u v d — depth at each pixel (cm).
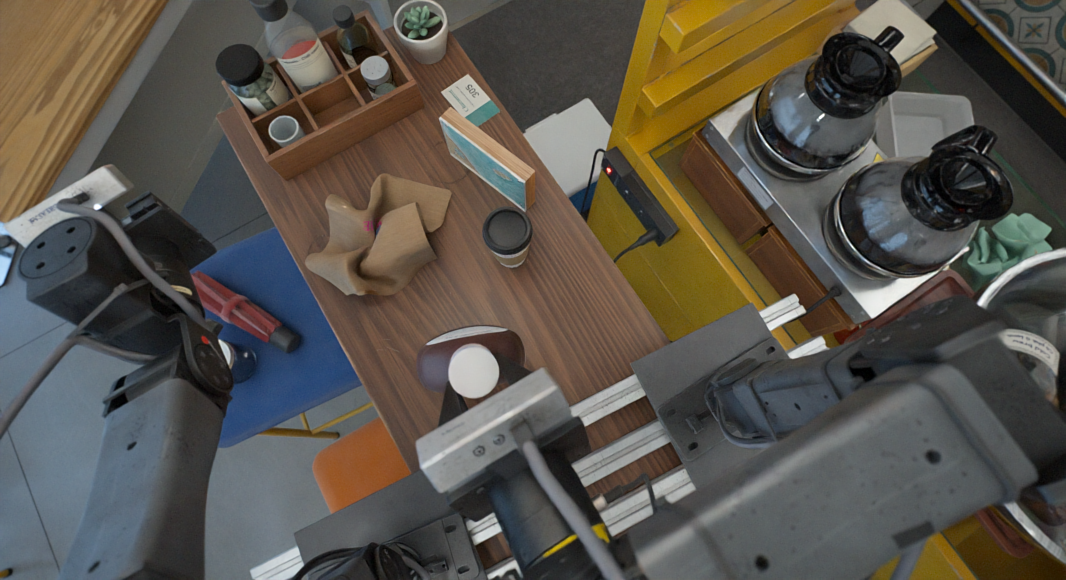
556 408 31.2
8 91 99.6
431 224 77.2
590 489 68.4
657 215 98.6
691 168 92.6
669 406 66.8
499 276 75.8
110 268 39.2
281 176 77.7
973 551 100.9
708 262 95.2
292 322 104.0
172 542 28.9
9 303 180.1
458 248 76.9
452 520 63.0
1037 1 179.8
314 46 73.0
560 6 215.0
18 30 103.2
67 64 101.3
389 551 53.9
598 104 203.2
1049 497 22.6
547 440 34.6
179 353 40.4
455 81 84.3
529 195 74.5
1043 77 184.5
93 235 38.6
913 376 24.9
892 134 201.1
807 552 23.1
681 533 23.4
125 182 46.4
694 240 95.3
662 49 75.6
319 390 102.2
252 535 161.8
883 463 23.6
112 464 33.8
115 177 45.2
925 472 23.3
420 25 78.9
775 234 81.5
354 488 96.1
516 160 69.6
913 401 23.8
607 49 209.8
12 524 161.9
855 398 26.6
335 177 79.7
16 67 101.0
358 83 81.1
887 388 25.3
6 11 104.4
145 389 39.4
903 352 27.4
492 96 83.7
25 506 163.3
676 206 94.3
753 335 70.3
